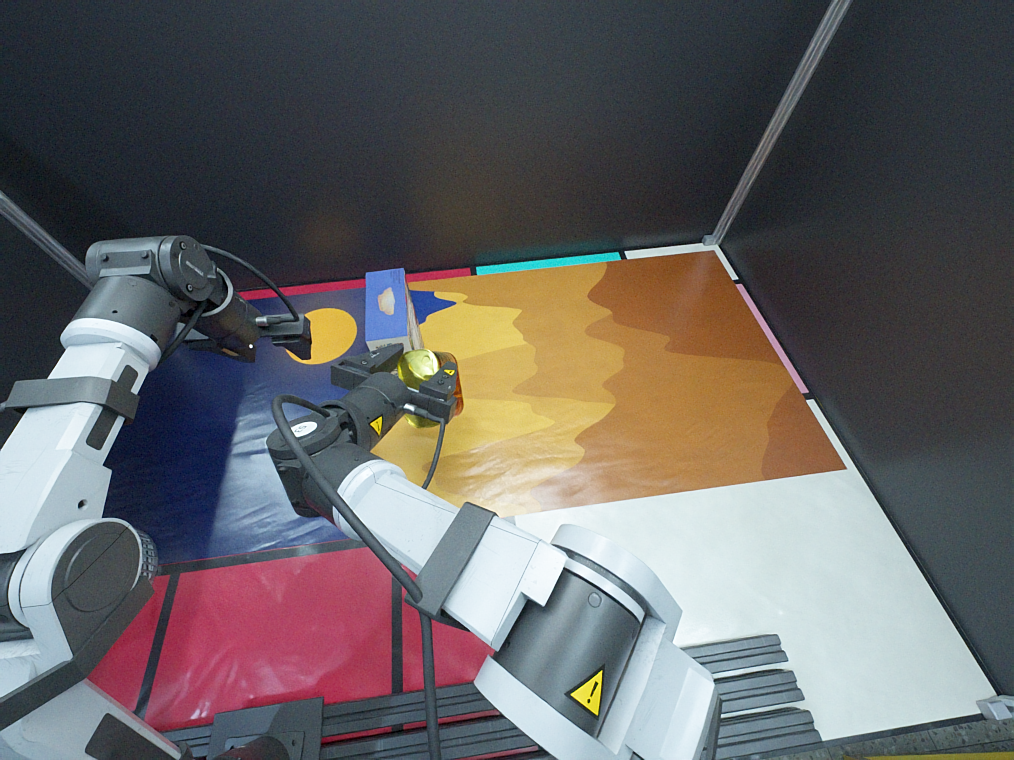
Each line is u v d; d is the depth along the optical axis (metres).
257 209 0.773
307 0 0.542
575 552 0.216
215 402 0.771
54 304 0.774
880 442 0.643
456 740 0.491
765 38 0.647
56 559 0.228
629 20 0.605
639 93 0.690
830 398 0.724
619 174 0.809
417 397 0.460
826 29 0.630
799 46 0.662
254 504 0.668
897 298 0.592
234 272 0.884
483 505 0.661
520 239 0.910
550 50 0.623
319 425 0.351
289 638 0.570
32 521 0.233
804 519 0.641
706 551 0.619
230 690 0.541
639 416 0.739
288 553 0.629
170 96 0.609
